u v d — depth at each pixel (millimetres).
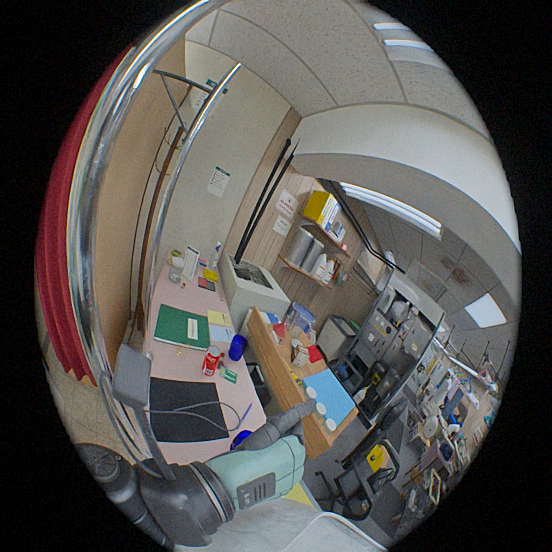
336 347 2701
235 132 1024
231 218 1380
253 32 315
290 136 1249
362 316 4467
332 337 2811
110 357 556
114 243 540
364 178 806
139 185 684
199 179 1075
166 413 330
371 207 1984
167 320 611
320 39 285
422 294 1668
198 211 1194
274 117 1089
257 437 113
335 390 834
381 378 2390
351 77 467
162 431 273
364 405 2209
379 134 538
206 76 621
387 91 385
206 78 633
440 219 454
